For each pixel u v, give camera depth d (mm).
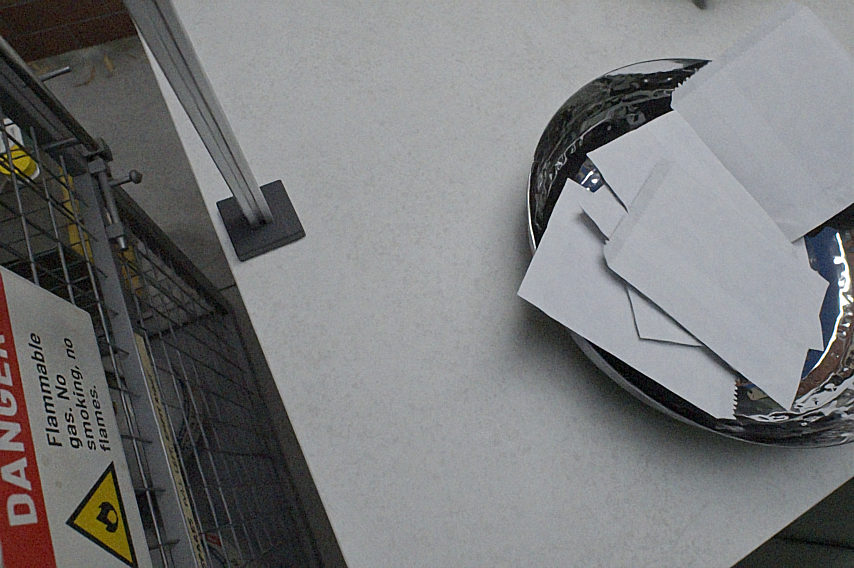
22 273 888
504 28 574
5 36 1342
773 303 410
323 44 540
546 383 414
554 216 405
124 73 1440
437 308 432
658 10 610
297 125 495
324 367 403
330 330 416
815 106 457
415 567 353
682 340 377
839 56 451
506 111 526
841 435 359
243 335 1171
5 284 344
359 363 407
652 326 371
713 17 614
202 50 522
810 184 464
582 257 392
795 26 459
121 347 529
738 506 389
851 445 416
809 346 433
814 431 379
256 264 433
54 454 320
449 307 433
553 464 389
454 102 524
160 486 480
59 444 329
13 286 352
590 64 564
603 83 471
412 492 372
